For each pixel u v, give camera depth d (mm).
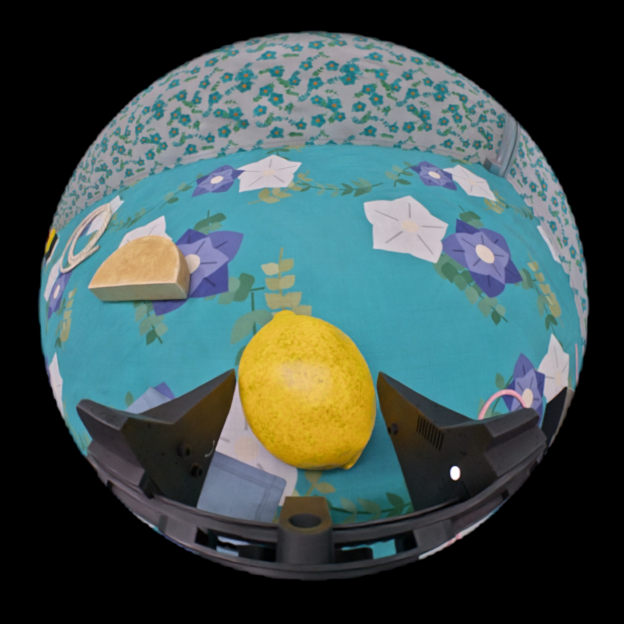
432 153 343
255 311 197
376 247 228
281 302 201
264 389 103
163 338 187
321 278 211
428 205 263
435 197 272
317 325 124
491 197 285
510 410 145
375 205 260
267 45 159
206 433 84
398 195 271
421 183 287
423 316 192
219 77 205
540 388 148
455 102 233
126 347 182
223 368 174
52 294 223
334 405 98
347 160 314
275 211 257
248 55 175
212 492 123
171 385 167
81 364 170
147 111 213
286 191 276
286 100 266
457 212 259
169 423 62
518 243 238
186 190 295
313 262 220
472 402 154
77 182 254
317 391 99
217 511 116
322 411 96
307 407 95
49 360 163
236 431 152
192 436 74
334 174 293
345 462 105
